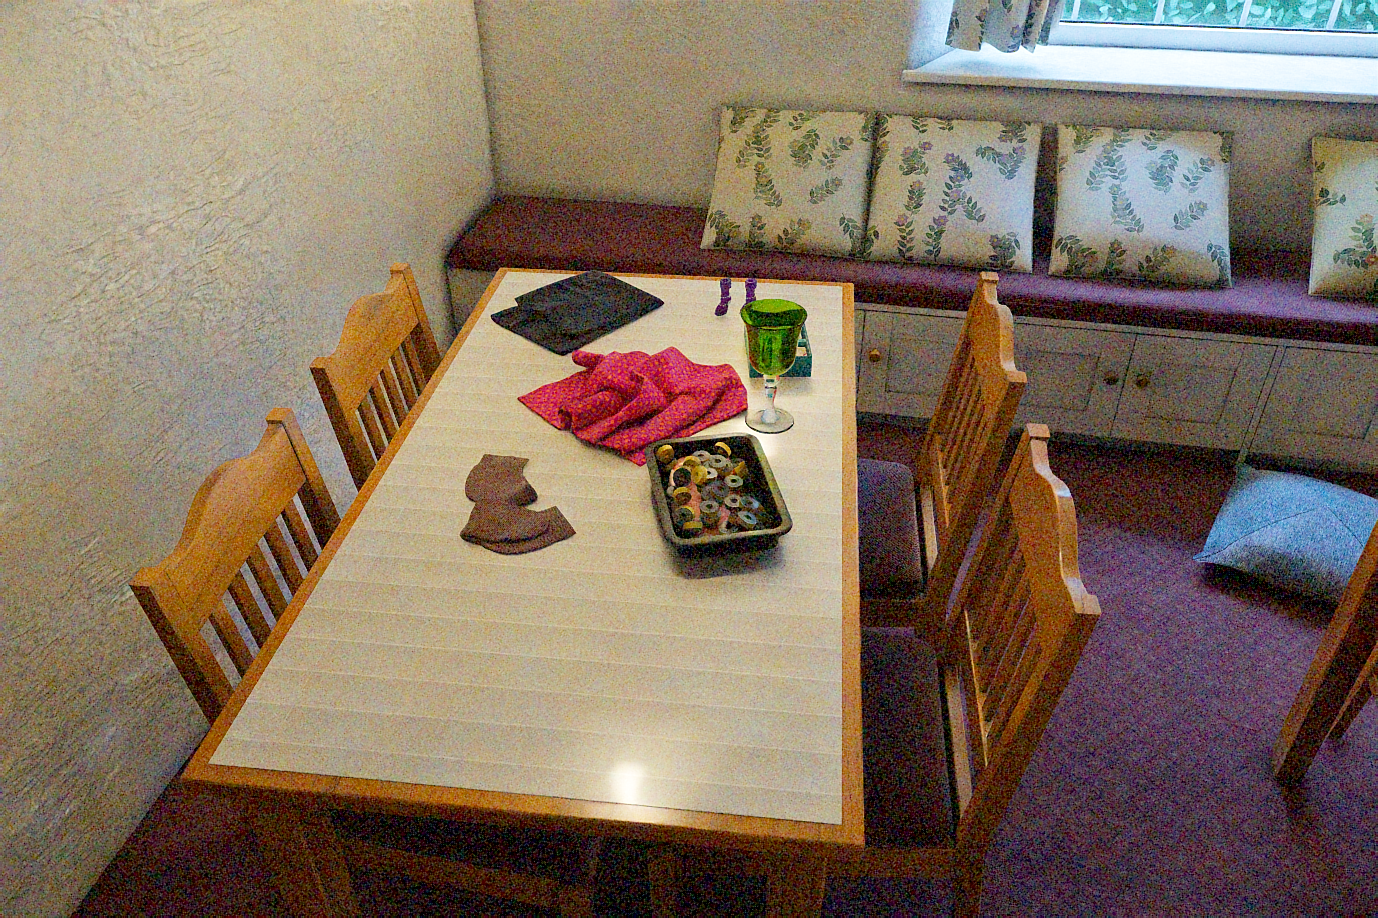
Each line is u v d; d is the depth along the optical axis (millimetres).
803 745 1063
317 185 2199
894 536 1782
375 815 1340
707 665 1155
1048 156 2777
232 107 1887
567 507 1390
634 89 2905
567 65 2903
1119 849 1795
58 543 1597
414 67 2553
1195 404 2618
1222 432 2638
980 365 1639
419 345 1849
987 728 1342
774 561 1297
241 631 2099
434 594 1253
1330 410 2554
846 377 1660
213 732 1085
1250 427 2614
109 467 1687
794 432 1531
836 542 1326
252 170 1966
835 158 2726
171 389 1813
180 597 1172
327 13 2164
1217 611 2272
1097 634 2217
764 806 1004
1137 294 2535
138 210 1685
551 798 1015
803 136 2750
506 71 2950
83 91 1548
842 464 1466
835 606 1230
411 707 1109
